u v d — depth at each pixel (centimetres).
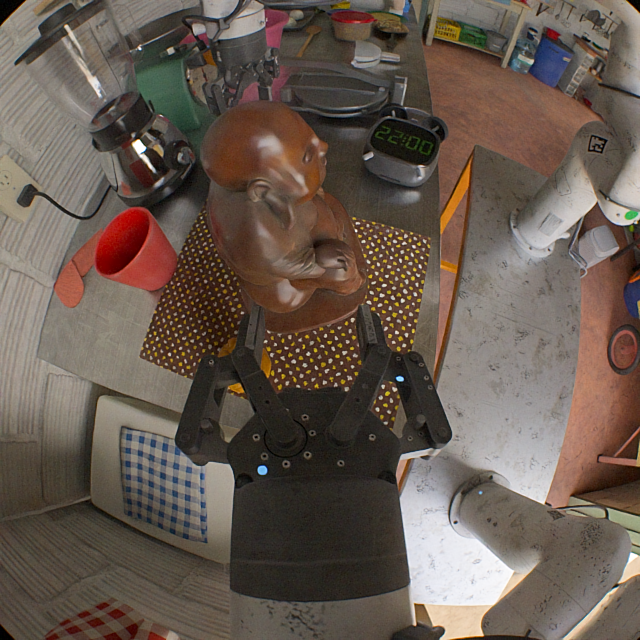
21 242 31.6
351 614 6.1
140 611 23.5
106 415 50.8
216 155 17.8
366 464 12.3
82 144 38.7
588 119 171.6
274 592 6.7
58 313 40.5
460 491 40.2
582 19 93.0
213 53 24.7
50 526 31.5
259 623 6.0
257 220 21.0
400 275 39.2
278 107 17.2
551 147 154.6
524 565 20.8
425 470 42.4
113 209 45.4
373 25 59.1
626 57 9.3
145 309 39.8
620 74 12.1
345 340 37.3
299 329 36.7
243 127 16.6
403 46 57.9
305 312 37.1
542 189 41.0
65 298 40.7
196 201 44.2
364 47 52.2
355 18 51.7
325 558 7.4
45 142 29.7
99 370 37.7
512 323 47.7
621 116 15.7
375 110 46.5
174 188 43.4
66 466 45.3
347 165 44.8
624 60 9.9
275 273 25.2
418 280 39.0
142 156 34.8
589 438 106.4
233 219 21.4
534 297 48.7
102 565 30.4
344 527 8.3
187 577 38.2
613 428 106.0
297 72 47.4
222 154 17.6
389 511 9.5
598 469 101.2
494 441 42.8
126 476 46.3
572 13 94.2
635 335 94.2
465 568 36.9
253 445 12.8
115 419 50.5
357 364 36.6
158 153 36.6
